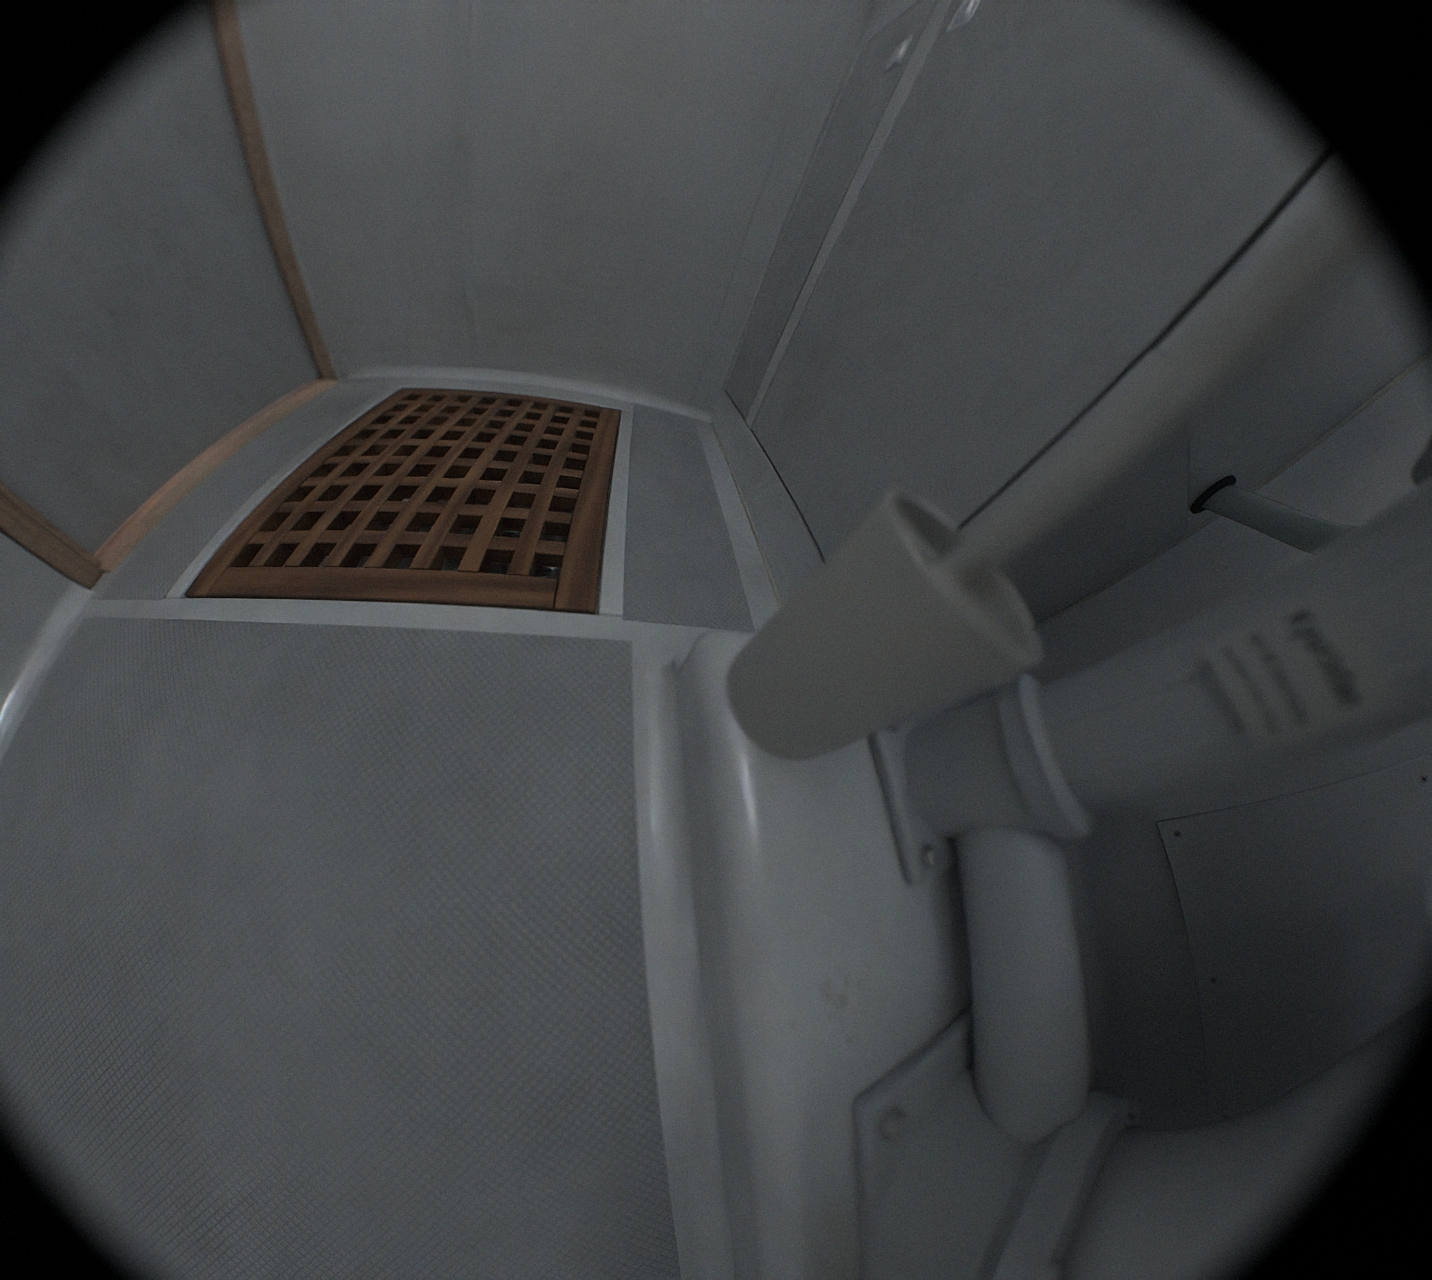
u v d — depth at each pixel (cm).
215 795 10.6
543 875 17.1
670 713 24.4
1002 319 10.1
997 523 6.8
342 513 24.9
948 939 13.6
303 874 11.6
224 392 18.2
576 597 28.5
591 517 34.8
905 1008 11.0
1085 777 8.7
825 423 27.9
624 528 35.4
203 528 16.8
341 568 21.8
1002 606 9.5
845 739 12.9
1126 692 7.5
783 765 16.5
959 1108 6.8
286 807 12.8
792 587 34.5
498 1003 12.5
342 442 29.3
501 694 21.9
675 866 19.4
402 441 32.7
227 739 12.4
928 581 6.8
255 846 10.8
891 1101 7.5
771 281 35.7
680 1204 7.5
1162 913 10.7
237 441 22.4
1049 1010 6.7
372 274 25.6
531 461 38.8
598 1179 7.8
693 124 16.9
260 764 13.0
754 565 39.5
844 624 9.4
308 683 16.7
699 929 16.3
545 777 20.1
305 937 10.0
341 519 24.9
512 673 22.9
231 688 13.7
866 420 22.5
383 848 14.4
